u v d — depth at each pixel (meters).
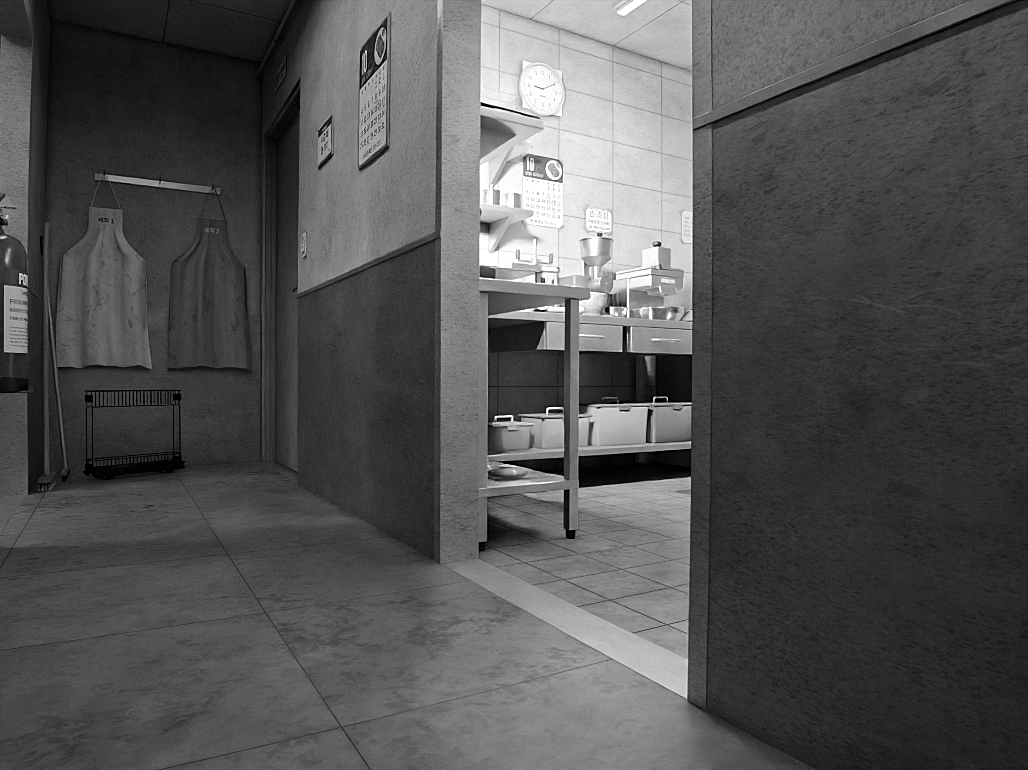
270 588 1.739
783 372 0.975
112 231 3.950
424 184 2.089
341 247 2.840
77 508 2.757
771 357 0.993
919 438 0.806
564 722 1.064
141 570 1.880
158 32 3.962
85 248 3.873
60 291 3.792
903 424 0.823
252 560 2.007
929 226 0.794
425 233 2.082
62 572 1.841
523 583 1.803
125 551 2.083
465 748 0.985
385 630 1.456
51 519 2.532
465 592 1.726
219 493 3.174
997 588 0.730
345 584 1.783
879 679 0.847
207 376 4.259
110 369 3.982
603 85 4.135
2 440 3.007
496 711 1.099
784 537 0.974
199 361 4.176
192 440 4.219
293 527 2.464
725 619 1.068
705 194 1.100
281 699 1.130
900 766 0.820
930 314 0.794
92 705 1.088
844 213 0.890
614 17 3.831
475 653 1.337
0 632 1.390
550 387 3.968
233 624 1.477
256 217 4.393
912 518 0.813
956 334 0.769
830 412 0.910
